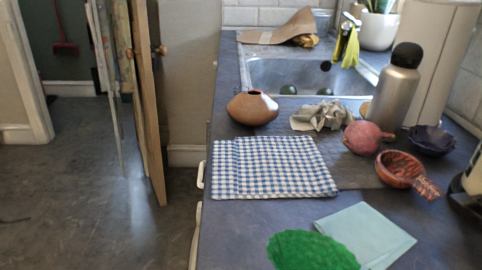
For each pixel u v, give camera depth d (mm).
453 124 774
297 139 675
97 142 2422
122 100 3067
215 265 406
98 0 1400
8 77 2132
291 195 523
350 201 519
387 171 522
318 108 720
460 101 775
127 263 1474
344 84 1259
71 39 2925
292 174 568
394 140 688
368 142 591
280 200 518
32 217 1715
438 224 476
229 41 1487
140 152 2311
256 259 415
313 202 515
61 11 2799
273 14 1690
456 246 439
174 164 2153
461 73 773
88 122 2710
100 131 2574
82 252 1521
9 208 1771
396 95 631
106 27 1470
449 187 529
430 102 702
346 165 604
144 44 1353
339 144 672
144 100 1664
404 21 680
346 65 1147
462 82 769
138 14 1288
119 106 3008
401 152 562
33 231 1628
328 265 409
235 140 673
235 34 1626
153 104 1498
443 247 438
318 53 1342
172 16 1695
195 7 1674
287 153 629
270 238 447
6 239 1577
